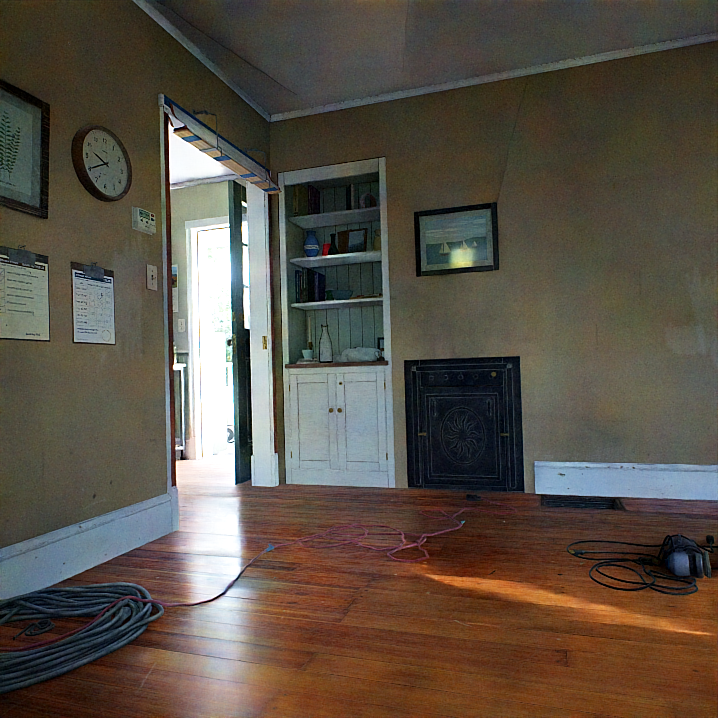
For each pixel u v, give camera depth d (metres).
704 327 3.014
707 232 3.015
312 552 2.302
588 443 3.185
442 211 3.418
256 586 1.949
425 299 3.485
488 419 3.350
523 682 1.307
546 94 3.279
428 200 3.487
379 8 2.741
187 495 3.485
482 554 2.217
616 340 3.147
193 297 5.027
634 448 3.112
